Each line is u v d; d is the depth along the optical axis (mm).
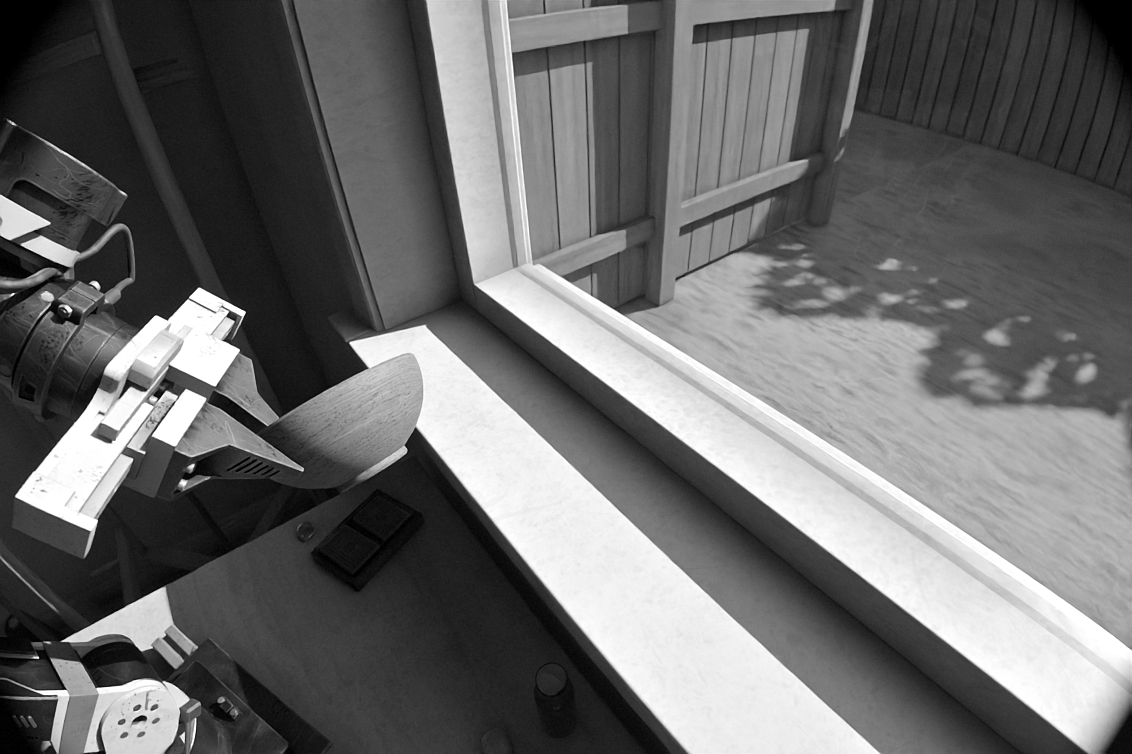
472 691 526
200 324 317
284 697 523
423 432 515
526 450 491
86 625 795
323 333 1131
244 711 460
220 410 274
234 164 1120
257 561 647
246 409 290
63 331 228
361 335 643
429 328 647
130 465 237
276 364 1408
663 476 461
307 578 628
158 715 355
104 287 1071
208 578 629
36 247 224
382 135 533
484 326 644
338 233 580
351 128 511
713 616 367
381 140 535
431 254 633
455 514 689
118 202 266
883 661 335
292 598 608
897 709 311
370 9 466
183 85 987
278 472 294
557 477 466
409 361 338
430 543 658
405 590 612
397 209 581
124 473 231
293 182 730
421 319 662
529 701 517
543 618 635
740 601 374
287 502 1350
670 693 331
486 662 547
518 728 498
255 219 1204
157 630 577
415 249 618
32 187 217
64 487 201
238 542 1566
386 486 729
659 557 404
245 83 736
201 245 660
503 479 467
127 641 380
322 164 520
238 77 764
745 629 359
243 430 280
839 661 337
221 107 1048
